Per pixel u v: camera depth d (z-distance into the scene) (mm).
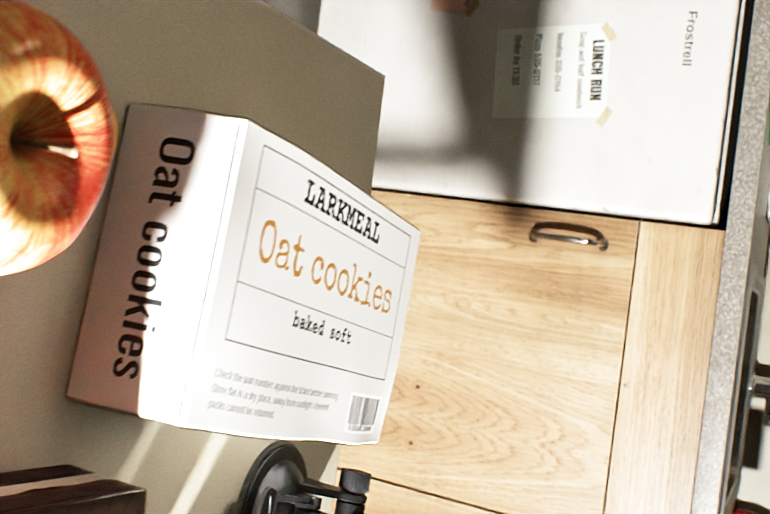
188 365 330
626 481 1546
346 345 432
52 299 340
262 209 354
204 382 334
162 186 349
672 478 1513
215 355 337
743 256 1446
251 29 435
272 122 460
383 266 459
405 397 1737
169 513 420
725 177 1559
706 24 1490
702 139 1483
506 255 1663
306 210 384
